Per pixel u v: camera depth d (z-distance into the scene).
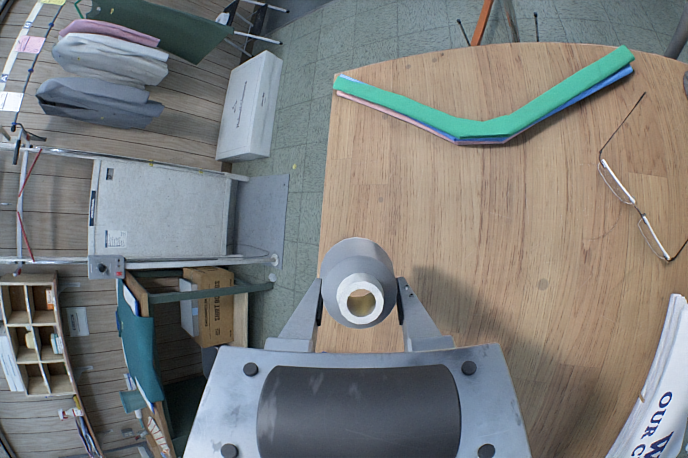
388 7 1.332
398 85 0.346
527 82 0.241
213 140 2.046
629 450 0.097
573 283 0.214
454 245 0.301
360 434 0.063
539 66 0.228
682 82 0.091
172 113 1.730
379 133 0.364
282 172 1.813
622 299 0.174
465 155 0.293
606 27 0.589
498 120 0.242
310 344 0.125
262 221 1.914
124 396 1.199
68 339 1.181
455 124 0.271
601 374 0.176
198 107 1.892
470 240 0.289
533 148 0.244
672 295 0.126
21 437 0.604
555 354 0.218
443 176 0.310
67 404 1.067
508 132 0.236
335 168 0.408
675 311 0.112
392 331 0.344
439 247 0.312
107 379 1.385
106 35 0.887
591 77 0.170
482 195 0.282
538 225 0.242
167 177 1.534
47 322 0.939
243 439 0.073
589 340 0.194
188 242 1.694
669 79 0.108
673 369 0.090
